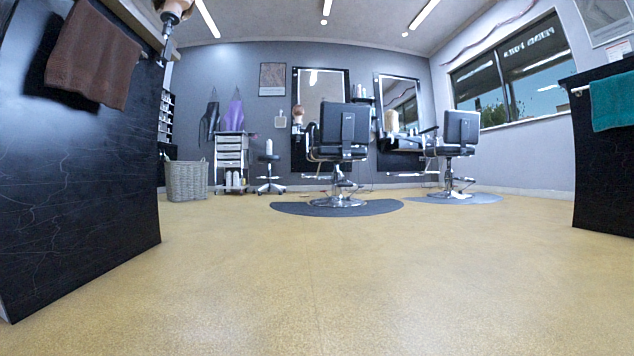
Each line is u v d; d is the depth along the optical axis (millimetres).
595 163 457
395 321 330
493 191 2060
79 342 152
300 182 2983
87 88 299
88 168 369
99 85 330
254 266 593
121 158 504
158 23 2088
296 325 336
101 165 418
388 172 3140
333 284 495
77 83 263
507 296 315
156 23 2064
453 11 2010
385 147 3118
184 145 2784
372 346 272
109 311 257
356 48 3103
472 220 993
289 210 1475
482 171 2267
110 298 296
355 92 3006
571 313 178
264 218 1257
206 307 362
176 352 222
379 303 398
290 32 2826
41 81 199
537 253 456
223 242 789
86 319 207
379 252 698
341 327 328
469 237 740
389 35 2817
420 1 1973
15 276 125
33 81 179
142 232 590
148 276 436
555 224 657
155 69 638
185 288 420
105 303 274
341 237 891
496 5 1580
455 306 338
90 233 359
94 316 225
